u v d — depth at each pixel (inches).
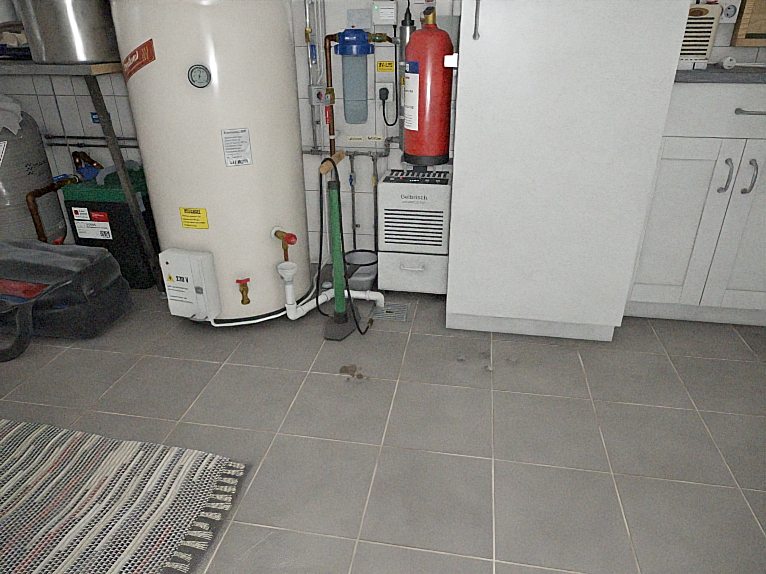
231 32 61.97
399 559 44.63
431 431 58.73
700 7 68.06
